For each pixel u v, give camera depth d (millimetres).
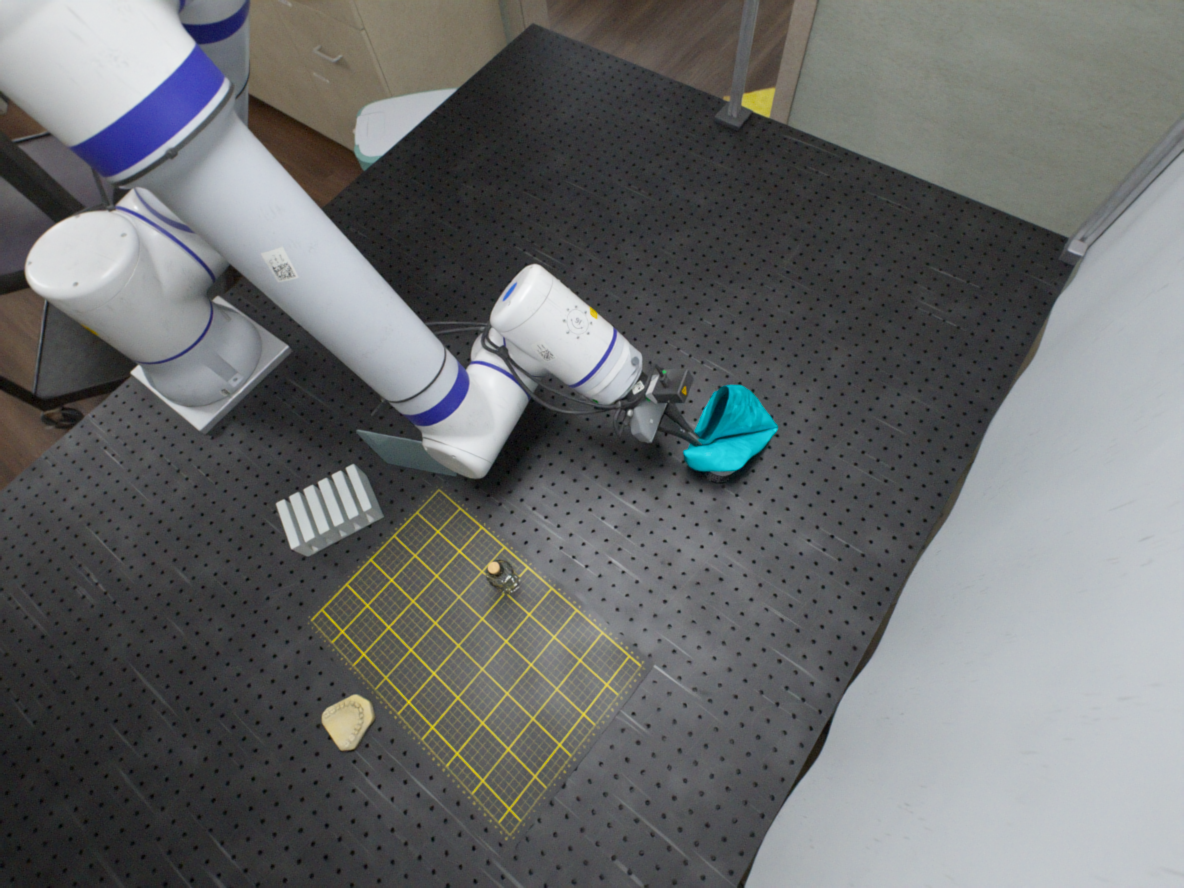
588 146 1274
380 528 957
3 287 1568
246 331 1065
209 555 960
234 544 964
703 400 1008
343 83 2099
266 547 958
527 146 1288
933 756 501
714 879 738
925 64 1481
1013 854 342
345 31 1848
